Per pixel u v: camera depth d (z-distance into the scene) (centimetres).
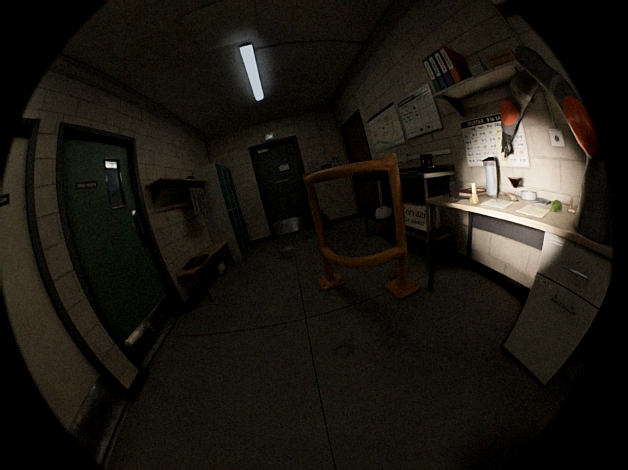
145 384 63.3
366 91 191.7
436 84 71.1
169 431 34.5
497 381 28.1
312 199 148.5
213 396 67.3
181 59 84.0
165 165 174.6
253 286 201.5
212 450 31.9
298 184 386.4
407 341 82.7
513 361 29.3
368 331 101.6
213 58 105.1
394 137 181.7
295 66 164.0
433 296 108.6
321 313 132.2
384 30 88.3
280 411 59.2
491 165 58.9
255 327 130.3
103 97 48.8
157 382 68.9
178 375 79.9
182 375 80.5
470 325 69.2
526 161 41.1
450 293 103.0
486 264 96.7
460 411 28.8
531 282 48.7
